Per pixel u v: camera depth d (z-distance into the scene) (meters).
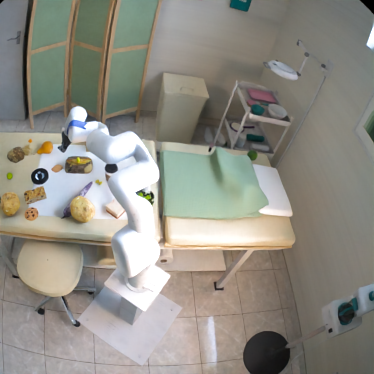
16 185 1.352
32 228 1.239
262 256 2.253
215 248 1.495
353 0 1.160
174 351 1.652
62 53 2.209
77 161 1.464
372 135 1.304
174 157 1.688
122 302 1.476
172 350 1.654
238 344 1.755
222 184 1.601
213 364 1.635
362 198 1.409
